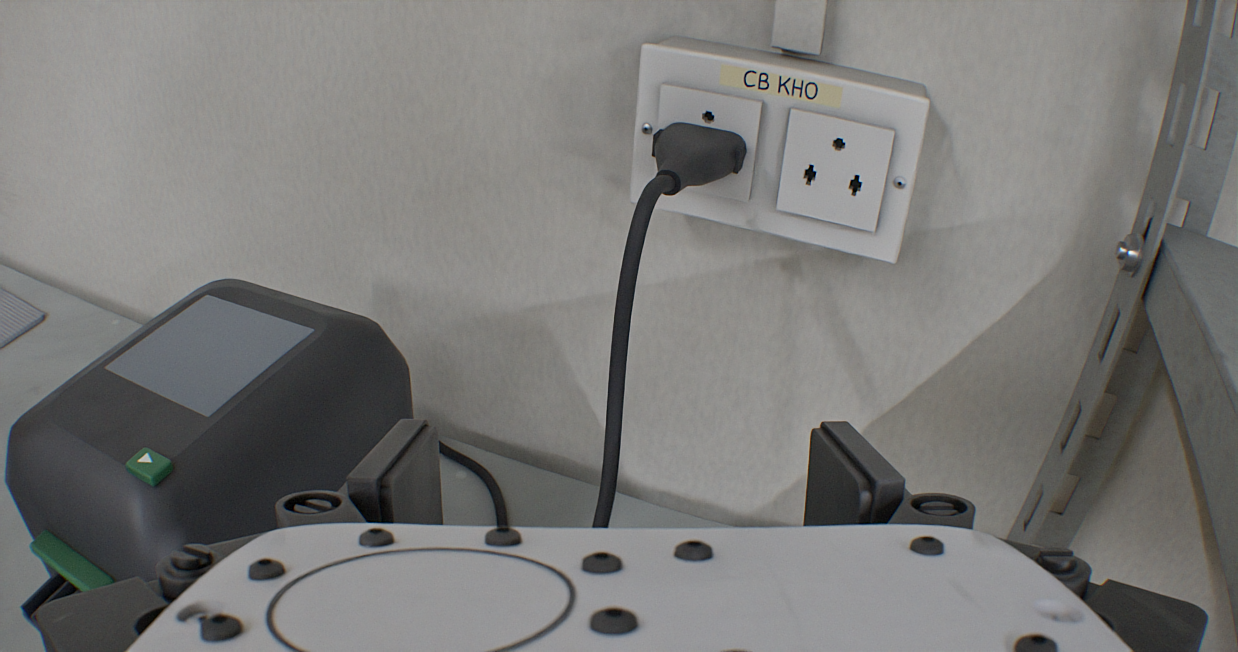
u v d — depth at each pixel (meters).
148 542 0.250
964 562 0.082
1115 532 0.392
